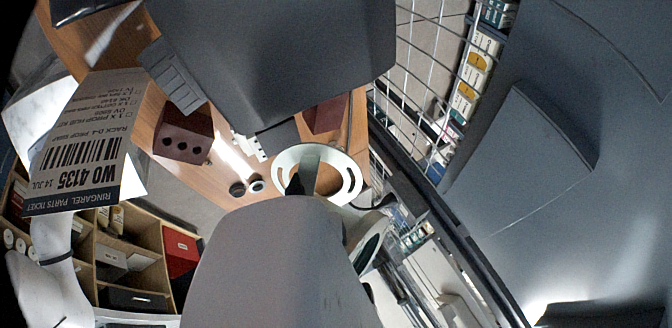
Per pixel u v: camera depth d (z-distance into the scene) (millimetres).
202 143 221
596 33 52
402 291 650
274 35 119
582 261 136
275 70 141
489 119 204
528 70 132
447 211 423
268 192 460
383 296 3254
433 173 1062
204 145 225
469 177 249
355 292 72
